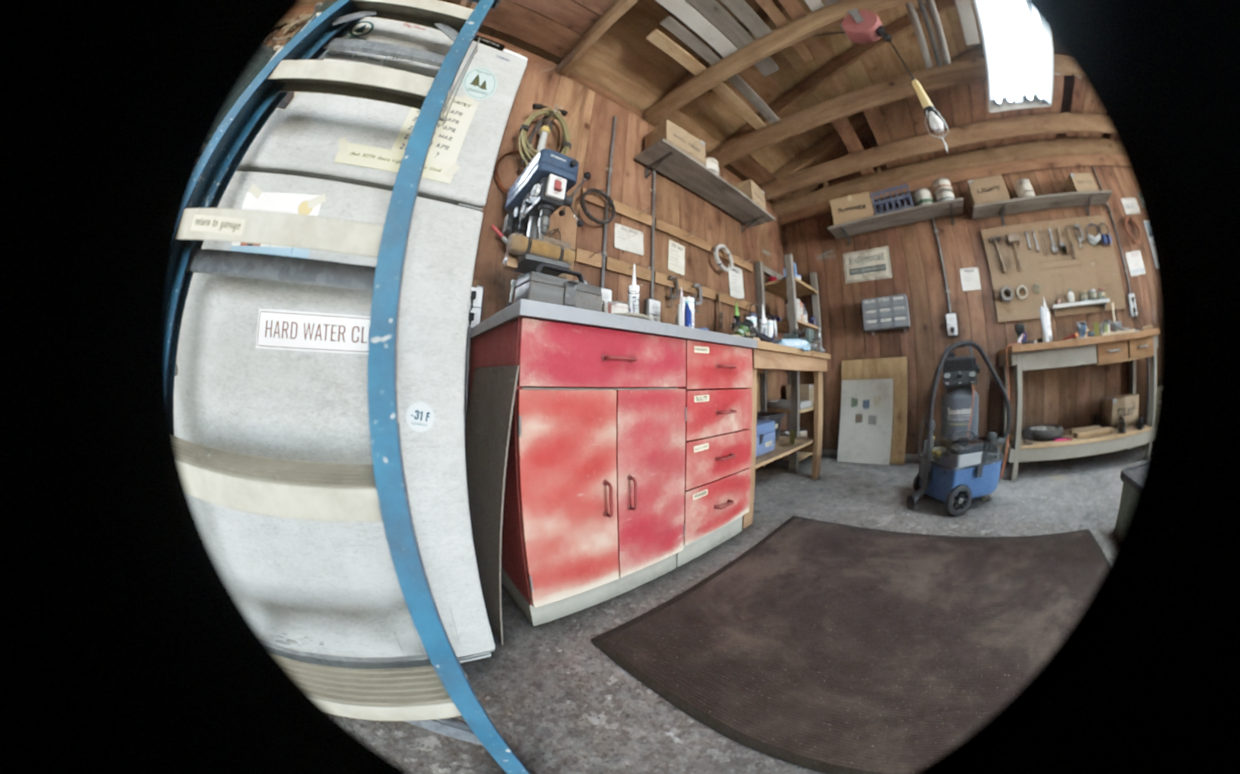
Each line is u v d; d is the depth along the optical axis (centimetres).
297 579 24.4
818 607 76.1
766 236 310.3
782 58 181.6
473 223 59.8
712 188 222.9
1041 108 93.4
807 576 95.5
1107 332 84.7
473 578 51.6
